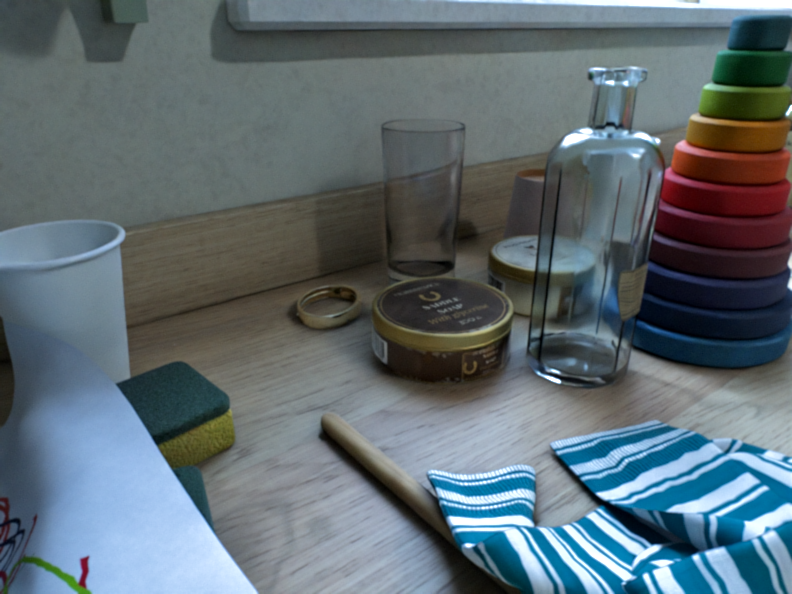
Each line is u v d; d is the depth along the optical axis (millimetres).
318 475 321
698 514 260
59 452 285
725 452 320
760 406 377
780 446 341
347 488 312
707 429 356
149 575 222
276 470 325
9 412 375
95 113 432
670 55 836
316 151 551
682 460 313
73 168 436
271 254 535
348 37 531
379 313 416
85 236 376
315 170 557
